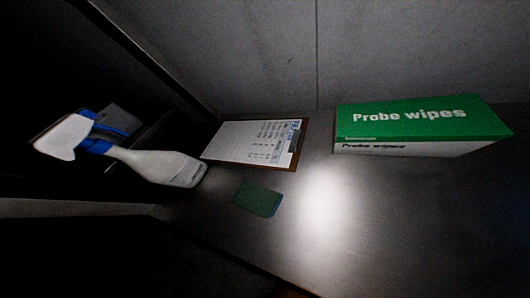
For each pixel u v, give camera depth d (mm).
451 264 176
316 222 245
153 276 506
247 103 570
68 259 664
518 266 161
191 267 488
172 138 679
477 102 205
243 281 423
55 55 553
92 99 890
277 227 259
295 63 363
